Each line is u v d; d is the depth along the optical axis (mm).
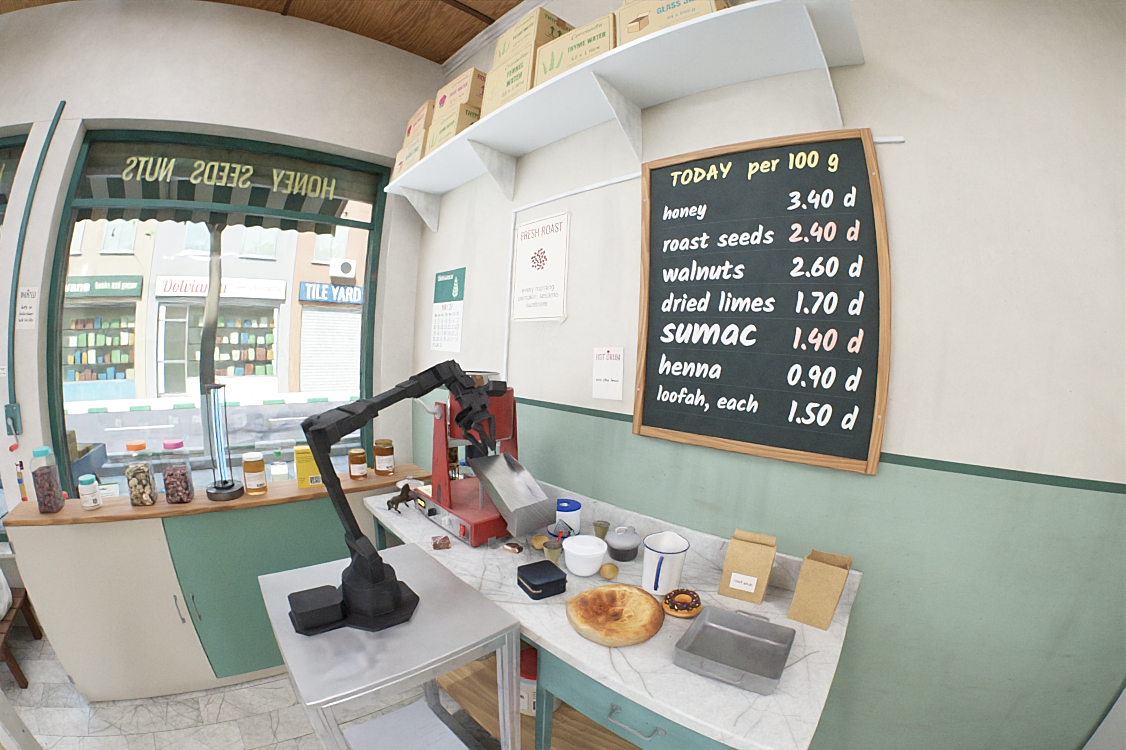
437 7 1487
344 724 1038
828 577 707
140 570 794
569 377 1435
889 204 692
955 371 620
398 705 1213
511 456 1335
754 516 986
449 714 1097
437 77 2059
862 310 768
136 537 800
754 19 623
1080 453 356
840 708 736
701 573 1027
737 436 1010
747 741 438
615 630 728
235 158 1558
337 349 11903
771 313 932
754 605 844
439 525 1289
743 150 925
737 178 956
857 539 785
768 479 962
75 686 409
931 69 501
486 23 1672
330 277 11323
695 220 1059
